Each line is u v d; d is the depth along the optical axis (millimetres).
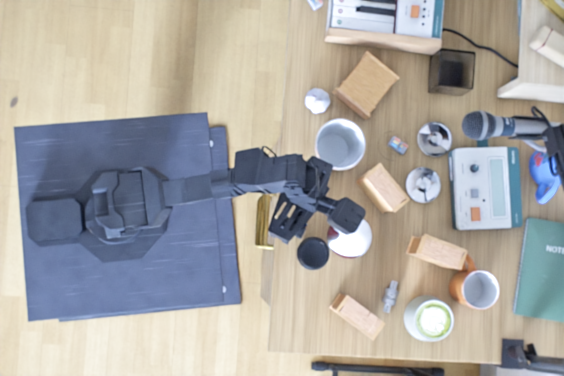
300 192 1173
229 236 2344
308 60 1657
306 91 1653
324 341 1625
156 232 1716
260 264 2361
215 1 2395
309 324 1624
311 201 1206
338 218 1207
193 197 1243
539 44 1497
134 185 1292
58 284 1699
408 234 1655
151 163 1733
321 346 1624
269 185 1167
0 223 2295
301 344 1620
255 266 2359
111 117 2344
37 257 1698
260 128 2385
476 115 1333
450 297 1656
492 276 1570
